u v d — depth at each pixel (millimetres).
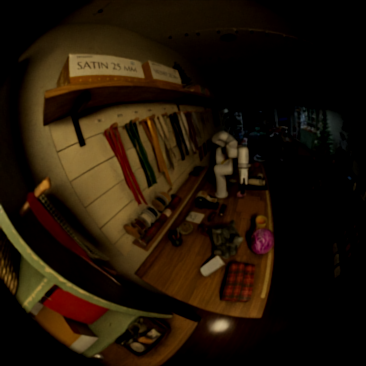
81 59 148
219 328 520
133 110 525
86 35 171
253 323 419
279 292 599
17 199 81
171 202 725
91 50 250
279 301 496
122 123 485
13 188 77
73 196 343
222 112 2619
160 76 438
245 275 417
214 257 631
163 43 630
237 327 457
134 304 241
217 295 414
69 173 314
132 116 526
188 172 1048
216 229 613
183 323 329
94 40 226
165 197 648
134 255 588
